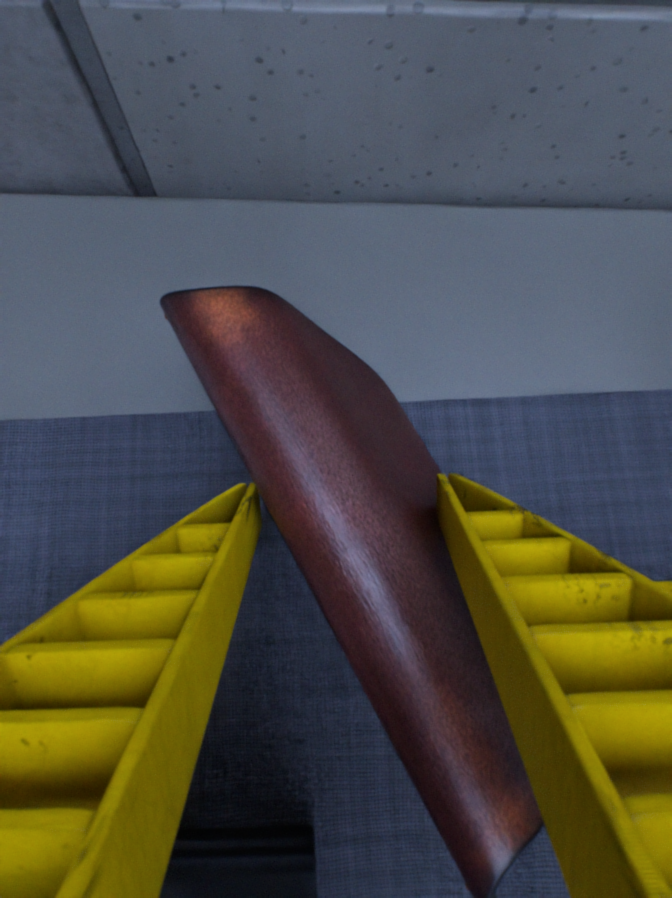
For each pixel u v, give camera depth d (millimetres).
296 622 193
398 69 183
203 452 206
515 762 115
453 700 116
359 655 121
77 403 212
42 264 226
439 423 210
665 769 67
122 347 218
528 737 75
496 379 216
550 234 231
